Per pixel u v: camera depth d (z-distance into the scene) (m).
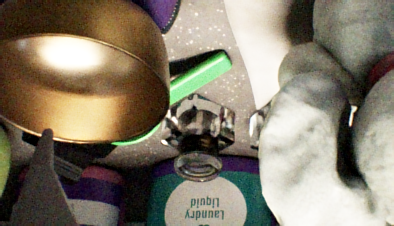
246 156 0.727
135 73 0.493
